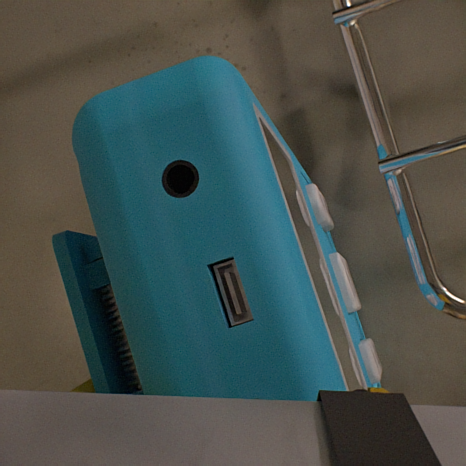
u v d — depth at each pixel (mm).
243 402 77
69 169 251
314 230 166
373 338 233
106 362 130
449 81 235
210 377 109
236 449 68
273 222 111
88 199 117
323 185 239
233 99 114
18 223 252
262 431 71
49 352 247
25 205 252
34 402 76
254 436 70
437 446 70
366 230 236
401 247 234
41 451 67
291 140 241
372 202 236
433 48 237
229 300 113
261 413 75
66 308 248
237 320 114
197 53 248
